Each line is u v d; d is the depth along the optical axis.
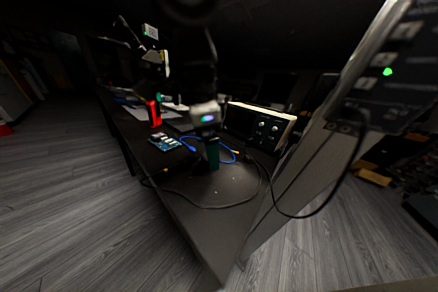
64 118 1.837
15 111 1.441
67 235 0.601
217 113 0.149
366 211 1.108
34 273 0.479
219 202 0.204
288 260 0.661
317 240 0.788
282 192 0.320
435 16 0.112
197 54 0.117
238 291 0.527
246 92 6.952
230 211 0.192
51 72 3.719
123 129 0.402
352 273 0.656
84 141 1.370
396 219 1.080
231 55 4.927
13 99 1.498
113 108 0.607
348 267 0.679
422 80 0.126
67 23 3.567
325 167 0.235
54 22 3.402
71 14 3.553
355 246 0.794
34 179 0.844
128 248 0.595
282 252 0.692
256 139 0.441
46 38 3.409
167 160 0.287
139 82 0.120
